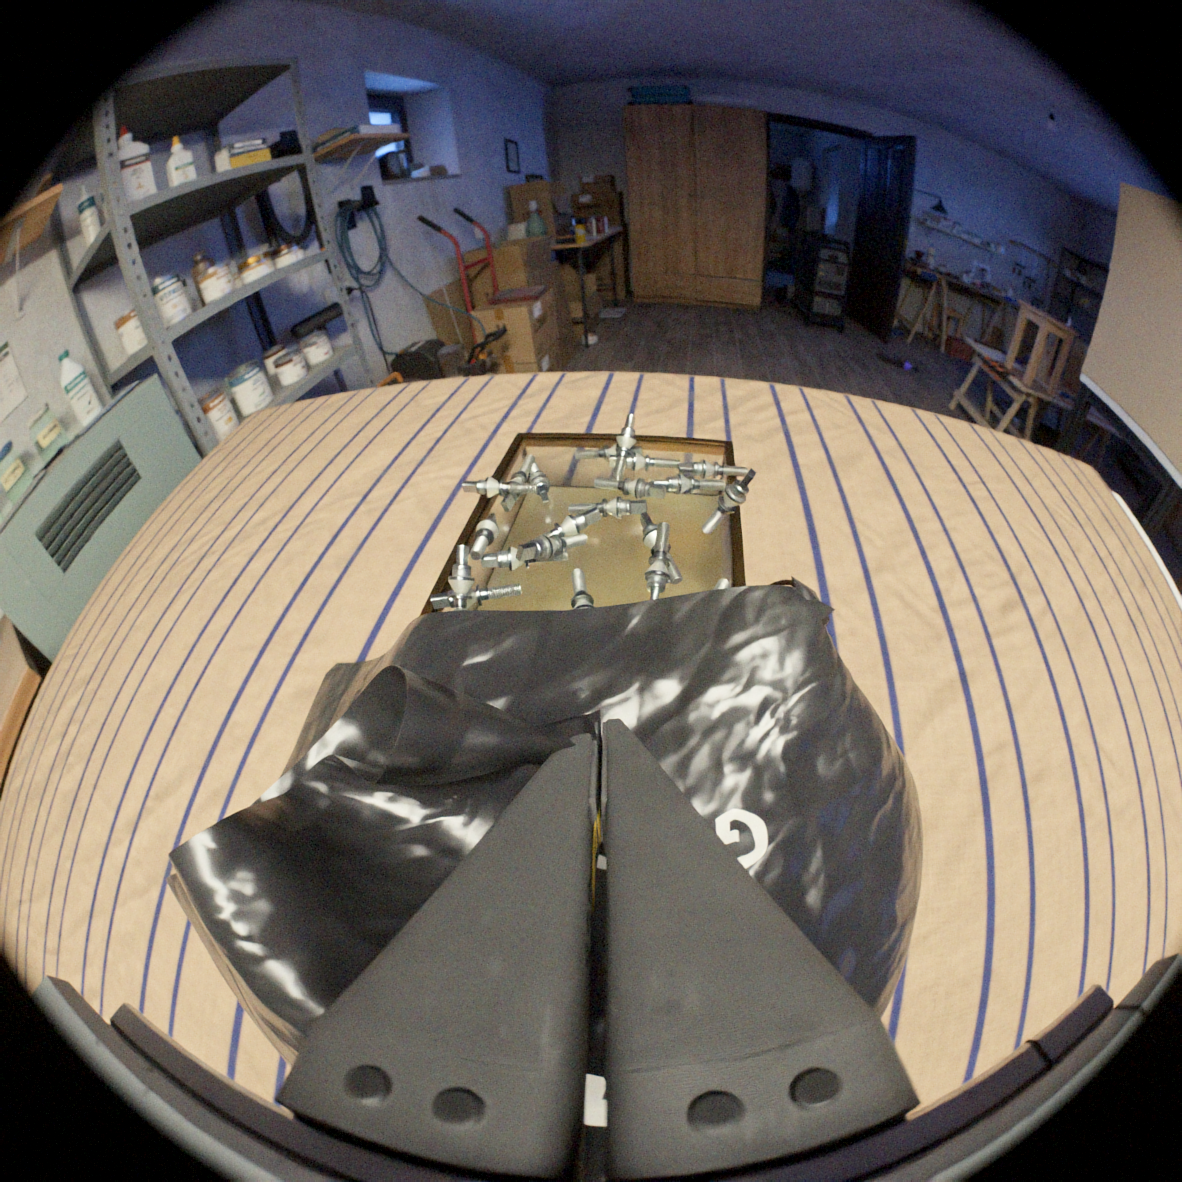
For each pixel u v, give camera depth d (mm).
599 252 3500
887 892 98
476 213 2116
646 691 138
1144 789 105
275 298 1064
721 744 124
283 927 58
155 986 83
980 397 2438
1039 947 84
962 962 98
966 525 270
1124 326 460
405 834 104
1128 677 158
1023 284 2448
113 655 244
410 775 79
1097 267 1537
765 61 1477
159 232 504
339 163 1025
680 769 122
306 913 64
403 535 301
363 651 237
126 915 107
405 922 83
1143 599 195
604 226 2712
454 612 169
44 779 149
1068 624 199
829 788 113
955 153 1775
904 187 1951
